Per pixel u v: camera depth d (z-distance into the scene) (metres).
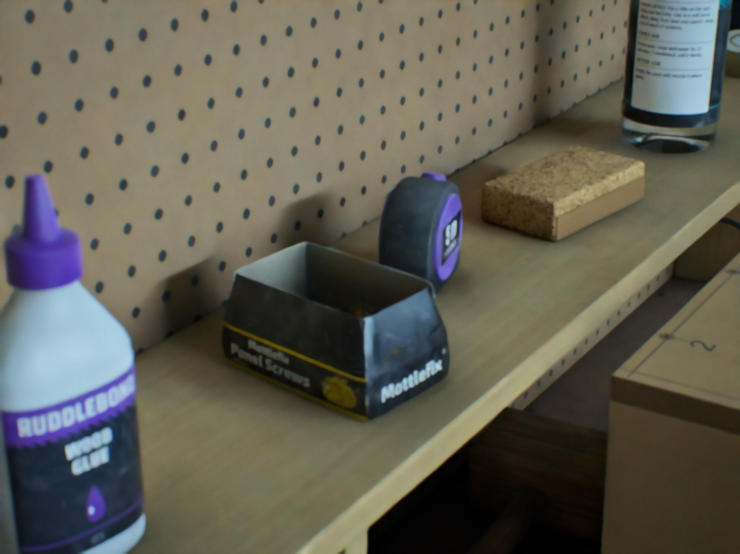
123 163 0.728
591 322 0.819
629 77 1.059
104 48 0.698
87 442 0.555
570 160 0.969
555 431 1.093
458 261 0.867
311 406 0.710
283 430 0.688
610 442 0.772
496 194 0.924
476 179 1.021
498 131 1.084
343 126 0.897
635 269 0.864
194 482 0.645
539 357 0.765
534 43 1.105
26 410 0.533
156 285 0.772
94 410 0.552
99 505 0.570
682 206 0.962
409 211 0.804
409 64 0.950
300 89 0.848
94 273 0.727
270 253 0.858
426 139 0.992
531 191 0.913
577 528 1.054
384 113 0.936
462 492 1.122
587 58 1.197
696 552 0.766
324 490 0.636
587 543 1.053
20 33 0.649
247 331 0.733
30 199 0.522
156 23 0.726
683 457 0.748
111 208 0.727
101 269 0.731
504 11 1.050
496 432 1.096
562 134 1.116
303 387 0.715
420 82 0.967
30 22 0.652
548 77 1.140
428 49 0.967
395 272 0.734
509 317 0.802
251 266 0.746
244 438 0.681
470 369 0.744
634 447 0.764
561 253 0.889
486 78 1.049
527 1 1.079
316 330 0.699
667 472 0.758
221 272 0.820
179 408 0.710
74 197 0.702
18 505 0.551
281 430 0.688
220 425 0.693
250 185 0.826
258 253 0.848
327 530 0.609
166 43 0.736
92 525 0.571
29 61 0.657
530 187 0.920
